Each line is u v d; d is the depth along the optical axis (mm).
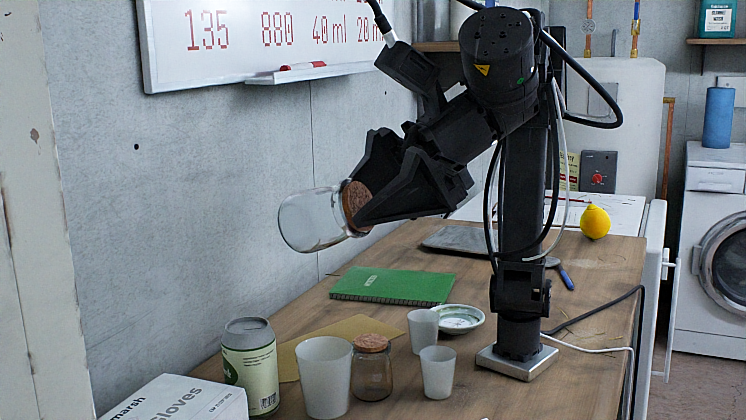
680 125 3226
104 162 806
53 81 729
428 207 579
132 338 875
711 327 2815
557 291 1244
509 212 904
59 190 311
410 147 566
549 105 714
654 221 1873
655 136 2928
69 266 320
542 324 1106
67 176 758
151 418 735
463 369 965
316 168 1291
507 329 943
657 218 1902
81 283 789
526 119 624
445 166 573
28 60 289
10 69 282
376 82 1511
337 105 1348
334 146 1351
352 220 575
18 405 299
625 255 1432
